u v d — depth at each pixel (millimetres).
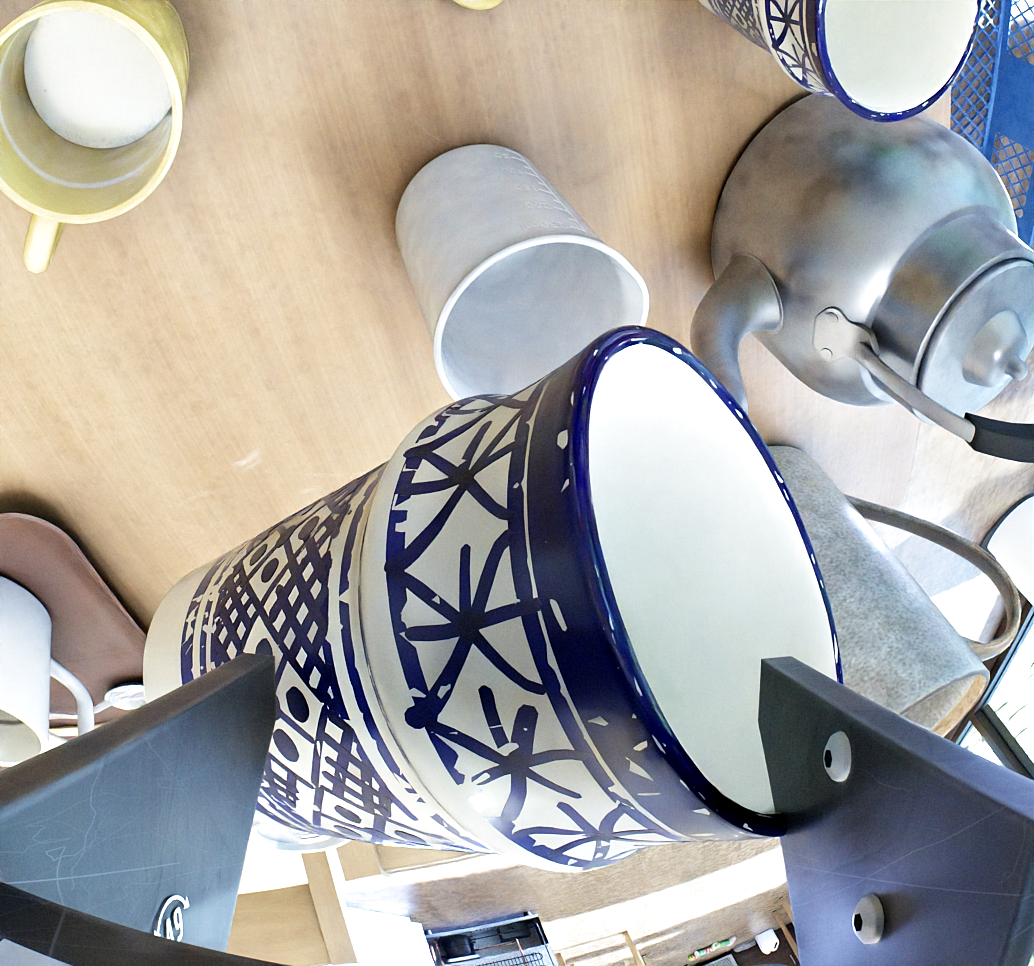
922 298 292
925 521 444
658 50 349
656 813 75
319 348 364
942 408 268
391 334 371
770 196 350
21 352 323
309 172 329
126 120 284
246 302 345
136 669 417
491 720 83
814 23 240
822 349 326
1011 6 1277
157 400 352
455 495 100
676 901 3384
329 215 339
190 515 385
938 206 302
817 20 239
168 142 242
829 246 317
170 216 319
